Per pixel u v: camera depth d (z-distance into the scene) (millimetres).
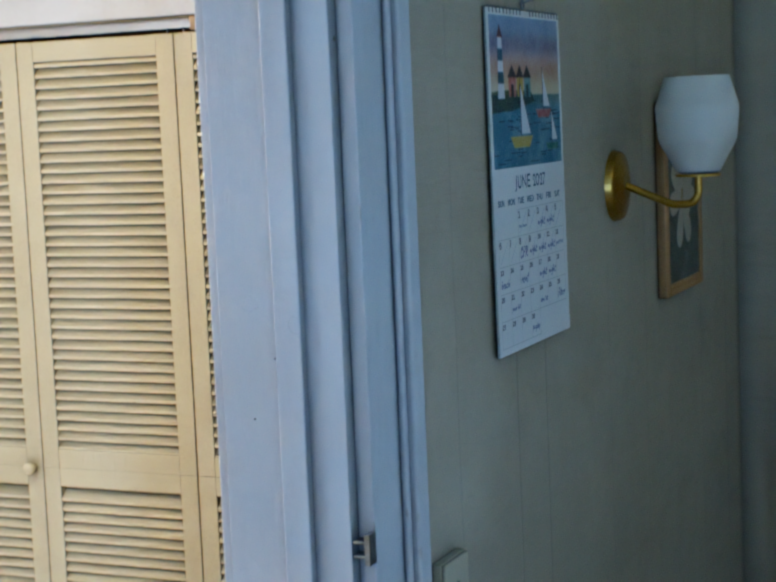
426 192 1782
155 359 3922
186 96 3797
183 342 3880
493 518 1982
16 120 4003
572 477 2274
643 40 2606
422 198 1772
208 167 1645
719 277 3124
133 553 4014
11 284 4071
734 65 3235
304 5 1562
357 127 1574
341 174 1584
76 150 3945
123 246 3941
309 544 1616
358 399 1606
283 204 1583
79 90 3935
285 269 1591
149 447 3970
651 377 2664
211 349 3854
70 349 4041
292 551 1625
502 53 1986
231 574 1691
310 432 1614
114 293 3953
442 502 1830
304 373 1601
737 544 3285
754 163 3244
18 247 4045
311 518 1617
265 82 1576
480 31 1932
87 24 3885
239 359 1638
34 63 3969
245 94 1600
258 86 1593
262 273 1616
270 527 1646
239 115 1606
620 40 2484
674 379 2805
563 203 2205
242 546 1663
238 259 1625
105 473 4017
